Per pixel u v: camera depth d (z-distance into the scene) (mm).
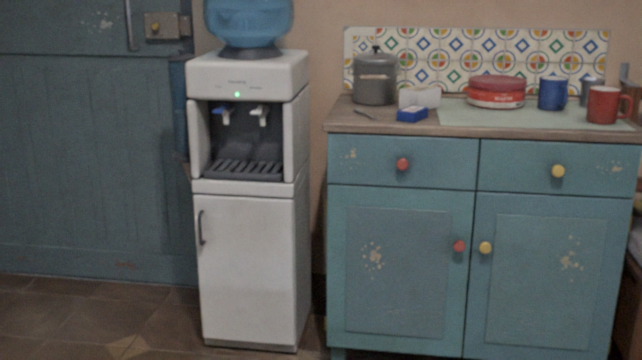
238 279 1985
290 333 2019
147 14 2168
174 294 2460
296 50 2013
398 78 2123
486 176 1714
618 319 1914
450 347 1895
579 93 2050
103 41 2252
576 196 1699
